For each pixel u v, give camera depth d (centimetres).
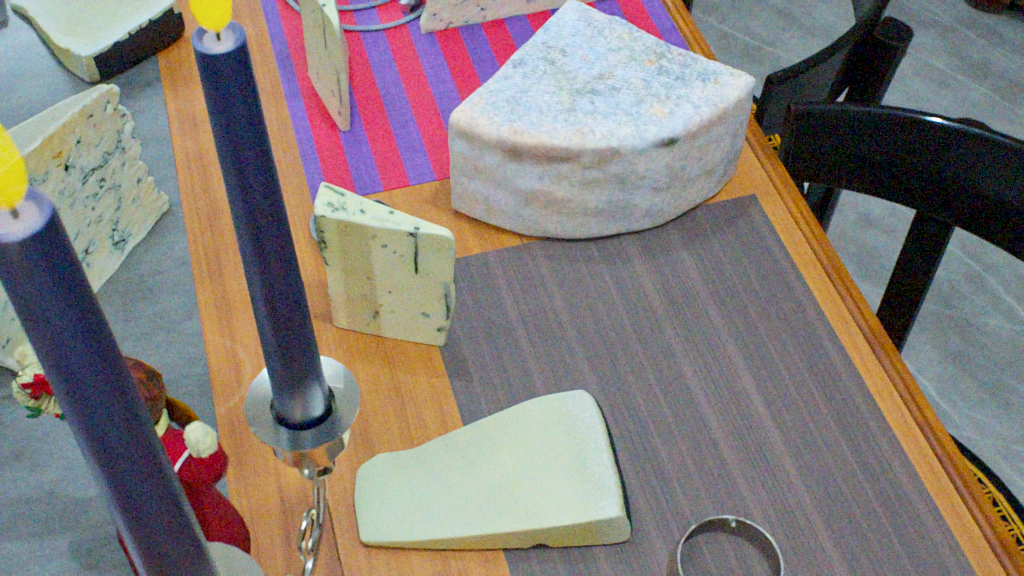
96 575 65.0
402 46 93.4
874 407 72.2
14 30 94.5
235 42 31.8
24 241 22.2
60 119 69.4
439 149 86.1
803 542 66.5
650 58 78.7
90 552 65.9
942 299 174.1
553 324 76.2
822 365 74.1
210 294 77.8
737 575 65.2
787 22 214.4
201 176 84.6
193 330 75.6
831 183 92.5
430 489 67.1
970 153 87.3
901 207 185.7
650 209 79.1
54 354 24.7
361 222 67.7
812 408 72.1
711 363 74.2
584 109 75.7
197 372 73.6
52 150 69.3
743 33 212.5
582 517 64.1
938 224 93.9
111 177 75.4
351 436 70.9
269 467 69.6
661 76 77.7
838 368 74.0
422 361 74.4
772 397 72.6
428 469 68.0
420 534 65.3
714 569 65.4
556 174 75.4
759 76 205.1
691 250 80.1
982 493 69.5
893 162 90.2
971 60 207.8
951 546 66.3
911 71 206.0
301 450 44.3
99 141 73.0
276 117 88.4
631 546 66.3
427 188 83.8
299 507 67.9
